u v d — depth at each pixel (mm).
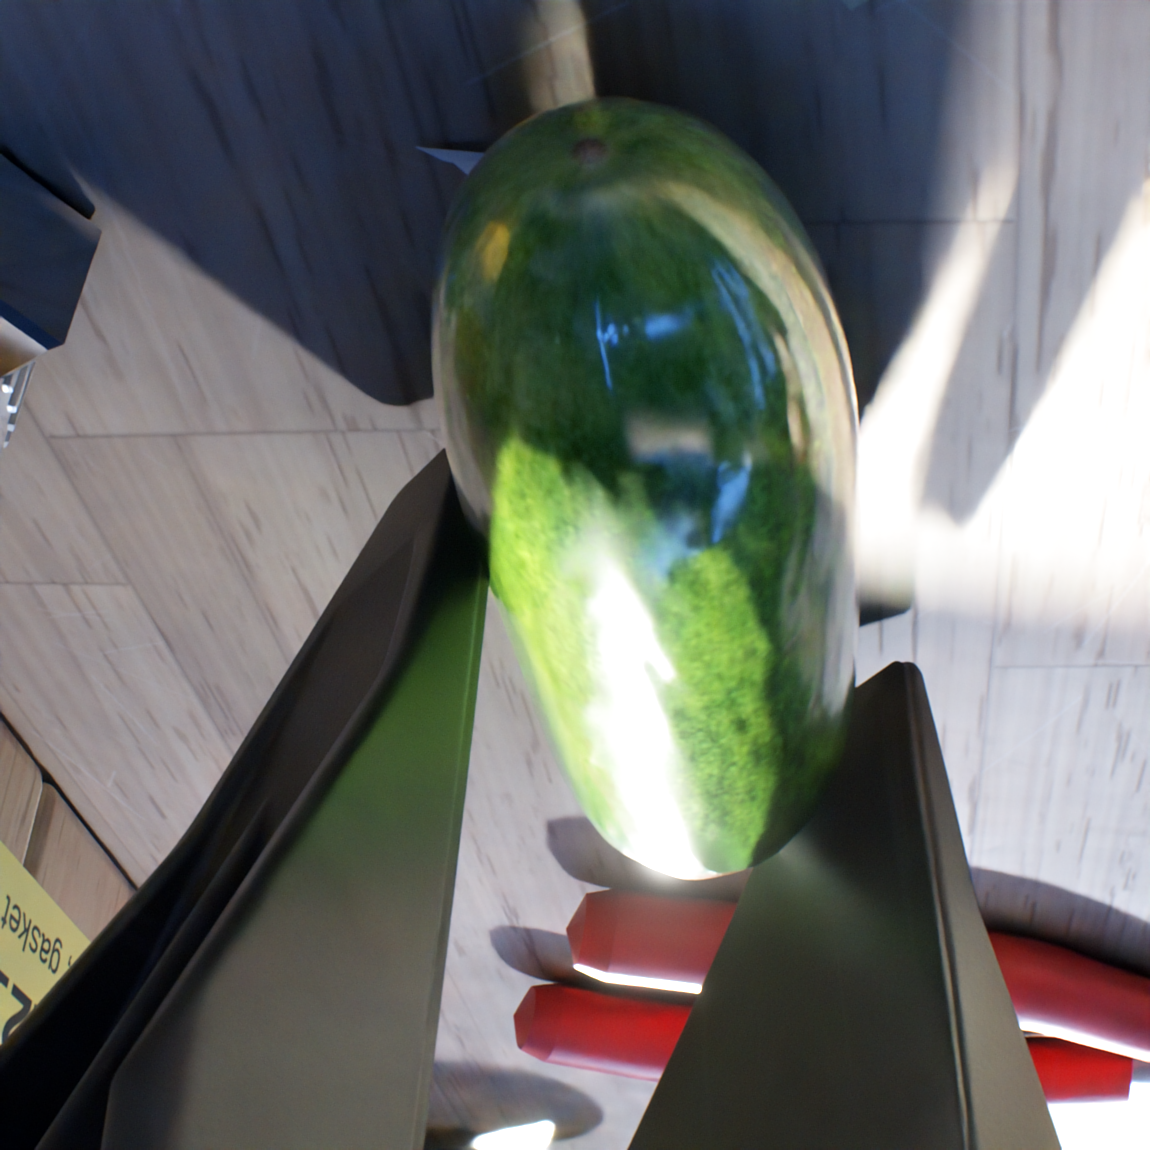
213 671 218
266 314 164
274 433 178
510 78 137
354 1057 123
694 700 144
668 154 114
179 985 120
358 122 143
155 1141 111
